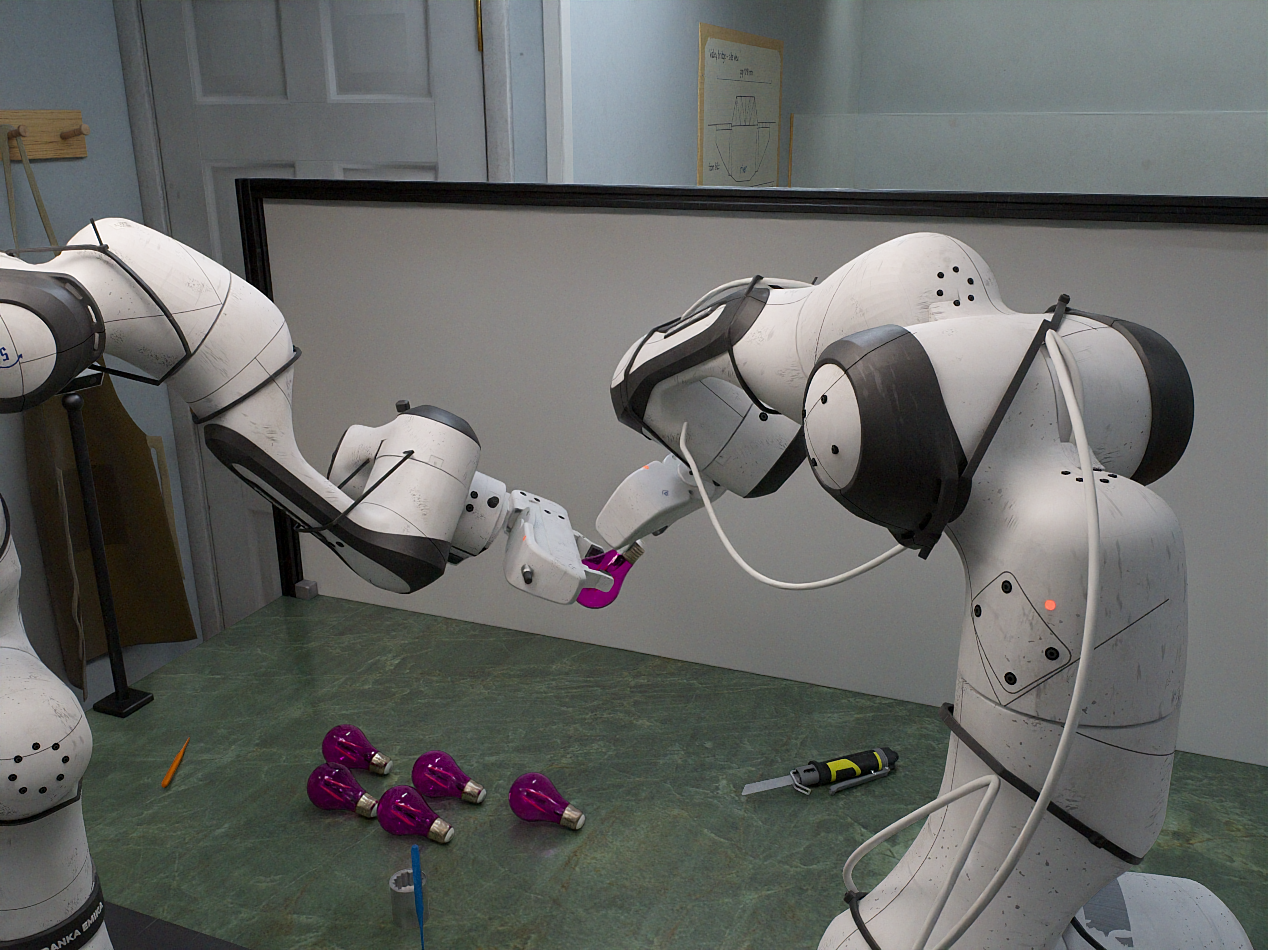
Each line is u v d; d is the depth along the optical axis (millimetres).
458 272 1724
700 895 1245
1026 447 563
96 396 2244
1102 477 545
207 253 2381
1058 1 4152
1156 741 539
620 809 1400
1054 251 1393
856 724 1591
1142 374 593
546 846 1330
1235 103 4042
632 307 1631
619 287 1630
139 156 2351
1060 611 524
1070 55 4190
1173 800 1412
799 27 3497
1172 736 550
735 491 992
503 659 1787
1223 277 1331
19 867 929
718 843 1334
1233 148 4067
